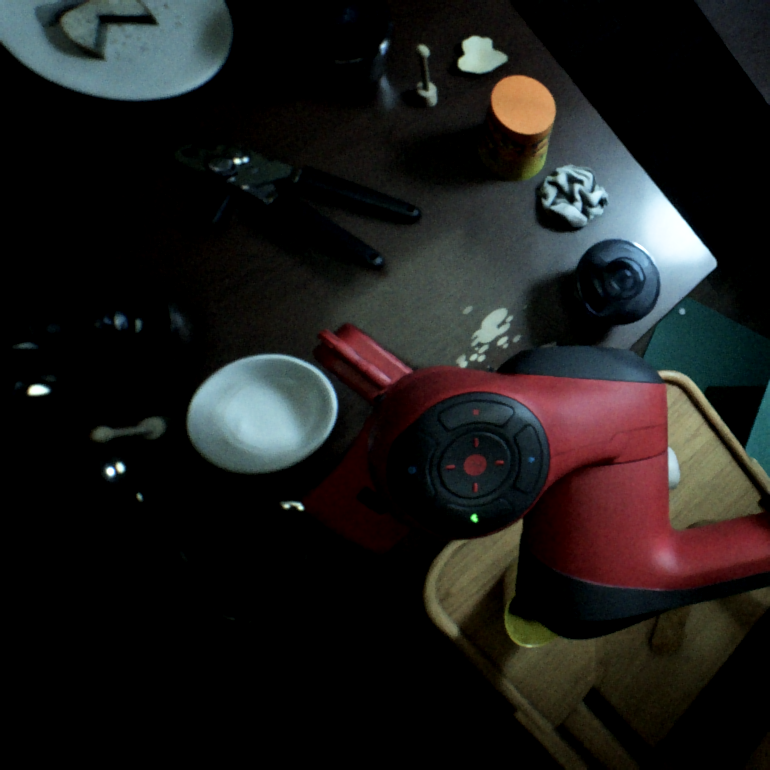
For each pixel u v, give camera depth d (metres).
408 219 0.614
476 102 0.677
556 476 0.287
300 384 0.551
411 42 0.652
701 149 1.676
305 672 1.106
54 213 0.498
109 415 0.498
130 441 0.502
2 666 0.929
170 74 0.538
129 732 0.986
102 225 0.511
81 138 0.512
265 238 0.565
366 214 0.609
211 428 0.502
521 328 0.668
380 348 0.414
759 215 1.742
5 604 0.939
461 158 0.661
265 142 0.575
